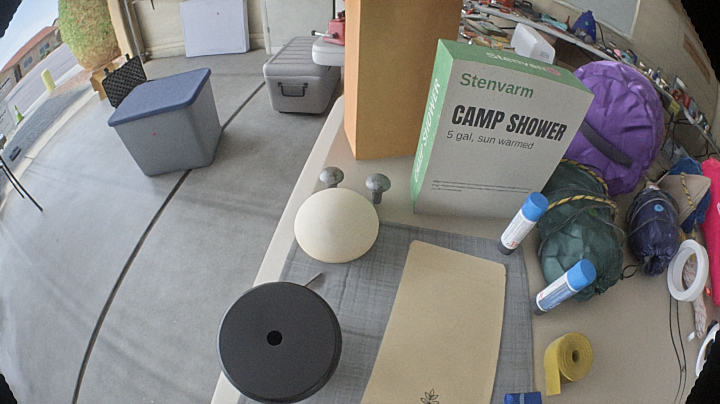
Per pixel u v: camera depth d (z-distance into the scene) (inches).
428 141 11.53
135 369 30.58
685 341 7.06
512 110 9.33
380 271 12.32
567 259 10.71
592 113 13.49
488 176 12.06
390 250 13.02
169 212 50.71
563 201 11.55
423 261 12.55
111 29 120.83
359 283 11.94
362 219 12.01
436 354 9.79
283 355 6.00
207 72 53.67
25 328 27.26
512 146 10.61
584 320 10.21
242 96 80.32
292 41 73.27
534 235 13.61
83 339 31.31
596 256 9.64
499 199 13.21
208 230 48.27
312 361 5.95
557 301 9.39
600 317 10.15
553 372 8.35
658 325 8.87
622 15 62.19
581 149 15.32
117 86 70.99
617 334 9.34
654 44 59.74
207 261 44.16
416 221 14.18
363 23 10.78
